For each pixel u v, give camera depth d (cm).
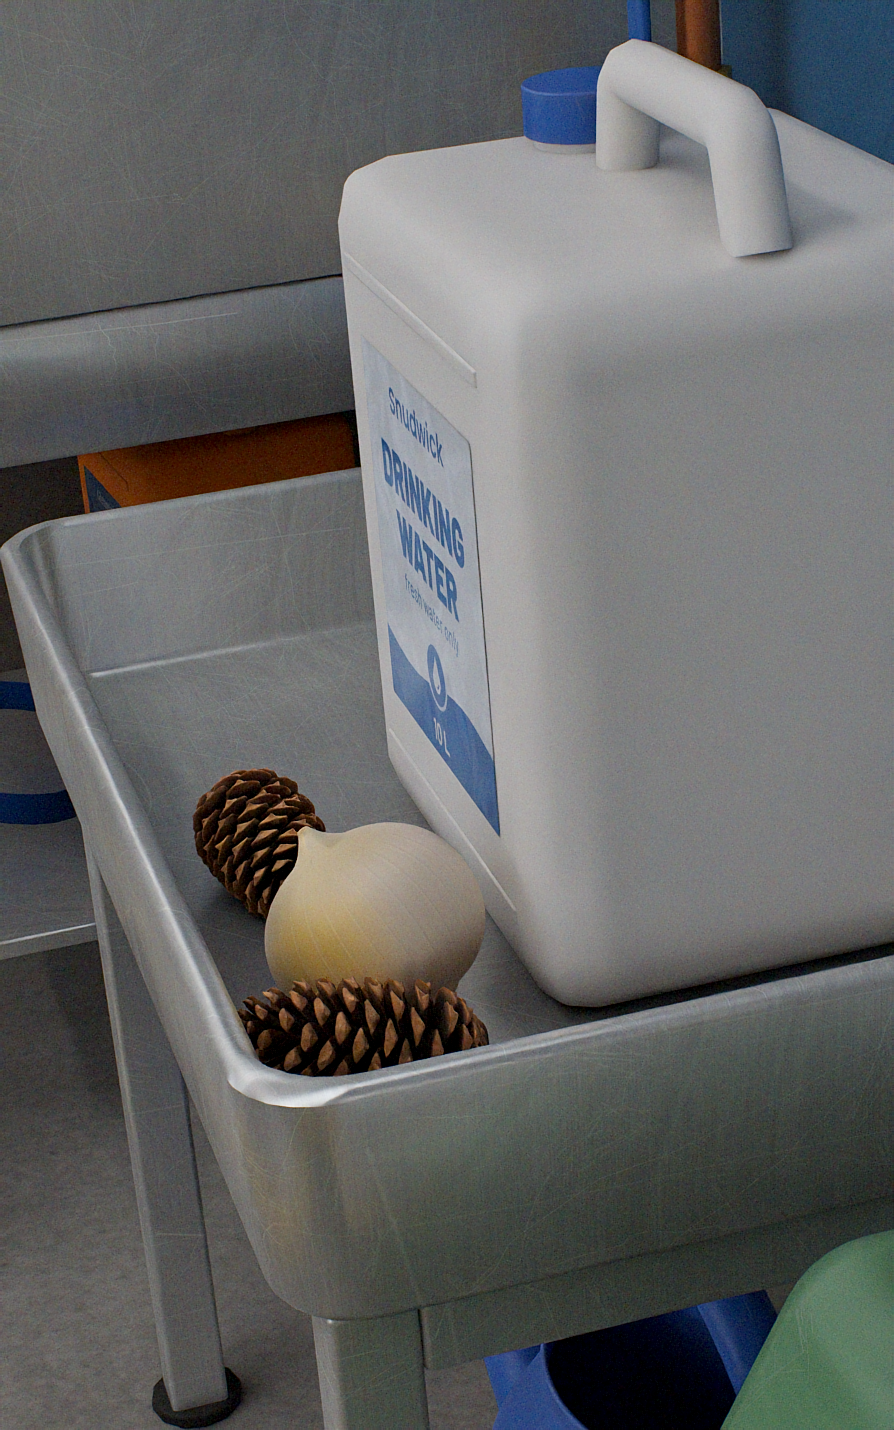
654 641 93.2
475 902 97.6
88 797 110.3
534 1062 83.5
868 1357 68.4
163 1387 147.5
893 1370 67.6
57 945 164.6
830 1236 91.2
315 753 121.6
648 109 95.5
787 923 99.1
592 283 88.9
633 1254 88.2
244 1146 84.6
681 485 91.2
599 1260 87.8
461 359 92.2
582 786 94.7
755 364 90.3
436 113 148.5
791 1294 72.6
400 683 110.6
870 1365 68.2
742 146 89.2
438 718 105.3
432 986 96.3
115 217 145.8
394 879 95.7
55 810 175.8
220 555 131.1
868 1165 89.2
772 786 96.7
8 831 176.9
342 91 146.6
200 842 109.5
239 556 131.4
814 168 98.8
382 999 92.4
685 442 90.7
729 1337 103.7
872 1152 89.0
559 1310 89.2
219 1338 144.6
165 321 148.7
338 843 97.7
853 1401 68.1
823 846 98.3
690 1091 85.7
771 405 91.0
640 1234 87.7
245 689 128.6
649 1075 85.0
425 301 95.5
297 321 150.9
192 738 124.1
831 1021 86.1
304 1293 86.1
